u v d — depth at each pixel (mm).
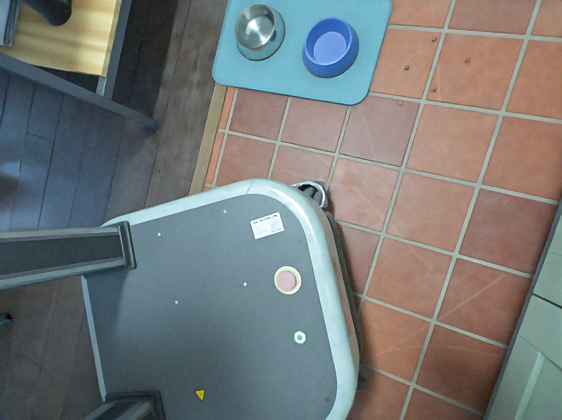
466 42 649
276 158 787
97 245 544
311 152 757
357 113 722
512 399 460
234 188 539
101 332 636
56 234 479
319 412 490
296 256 501
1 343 1137
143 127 922
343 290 552
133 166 935
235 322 537
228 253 541
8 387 1127
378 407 711
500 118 632
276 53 781
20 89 1095
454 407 661
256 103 804
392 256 699
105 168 971
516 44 621
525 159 618
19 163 1100
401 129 691
